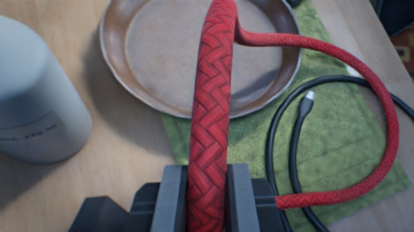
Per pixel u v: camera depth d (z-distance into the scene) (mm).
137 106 325
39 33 331
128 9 345
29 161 278
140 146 311
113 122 314
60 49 329
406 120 394
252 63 363
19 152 261
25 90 210
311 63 389
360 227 331
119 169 299
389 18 859
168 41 350
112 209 277
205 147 108
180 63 343
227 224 108
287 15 378
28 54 210
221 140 110
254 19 386
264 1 389
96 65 331
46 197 278
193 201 110
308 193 307
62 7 347
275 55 374
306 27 409
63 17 343
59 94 238
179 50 349
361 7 449
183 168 112
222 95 114
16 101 211
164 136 320
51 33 333
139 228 91
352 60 375
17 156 270
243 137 334
